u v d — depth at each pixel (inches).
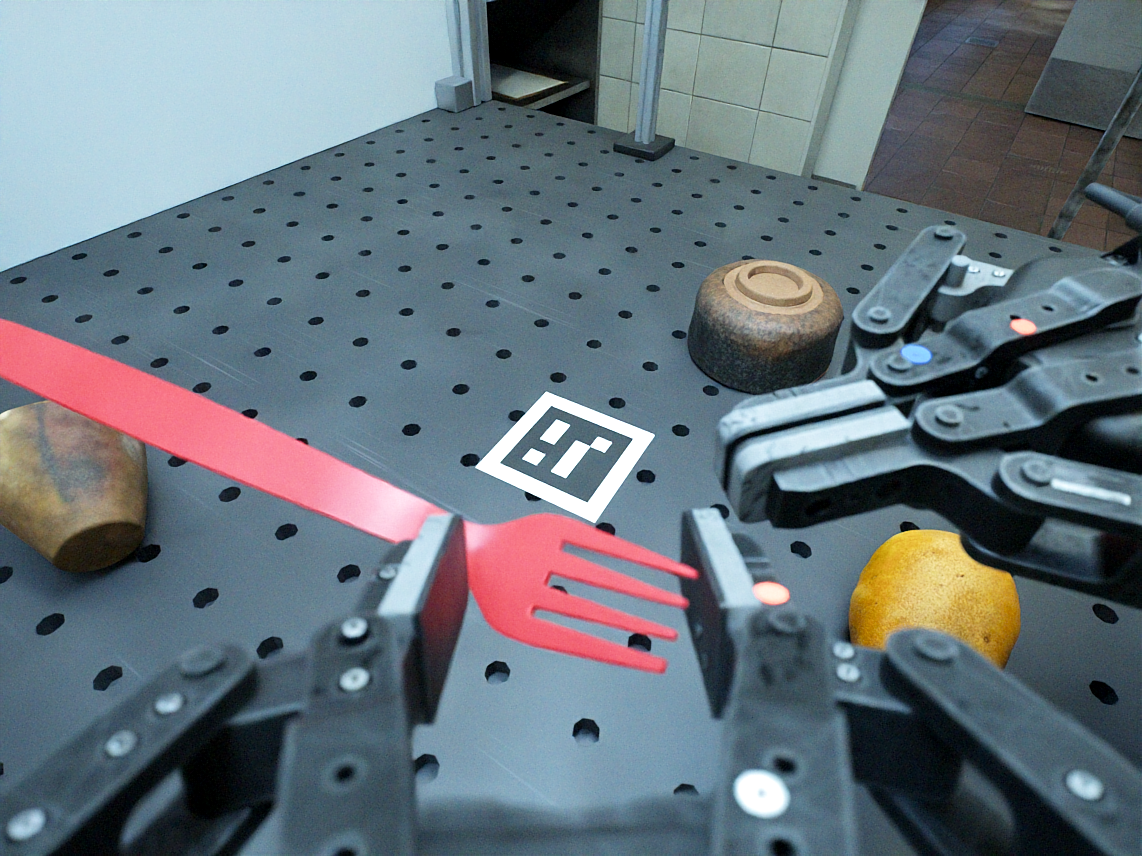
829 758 2.49
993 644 11.02
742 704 2.77
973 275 7.21
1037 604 13.81
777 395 5.97
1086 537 5.28
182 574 13.67
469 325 20.77
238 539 14.38
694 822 2.54
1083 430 5.38
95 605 13.08
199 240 24.29
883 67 64.69
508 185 28.88
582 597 13.58
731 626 3.93
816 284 19.01
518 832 2.48
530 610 5.26
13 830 2.45
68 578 13.52
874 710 3.31
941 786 3.34
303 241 24.49
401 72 33.32
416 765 11.31
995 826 3.25
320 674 3.30
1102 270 6.09
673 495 15.74
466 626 13.00
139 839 3.27
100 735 2.93
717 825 2.23
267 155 28.82
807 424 5.58
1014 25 192.62
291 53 27.95
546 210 27.13
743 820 2.24
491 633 12.91
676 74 71.46
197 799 3.34
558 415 17.72
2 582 13.84
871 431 5.34
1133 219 8.03
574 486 15.84
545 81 74.59
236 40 25.81
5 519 12.55
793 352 17.70
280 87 28.12
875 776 3.43
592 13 71.72
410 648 3.86
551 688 12.13
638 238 25.55
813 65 63.42
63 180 22.70
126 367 6.46
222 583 13.55
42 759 2.80
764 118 68.83
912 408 5.97
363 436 16.89
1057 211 95.38
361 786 2.41
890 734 3.32
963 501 5.24
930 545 12.25
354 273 22.90
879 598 11.79
